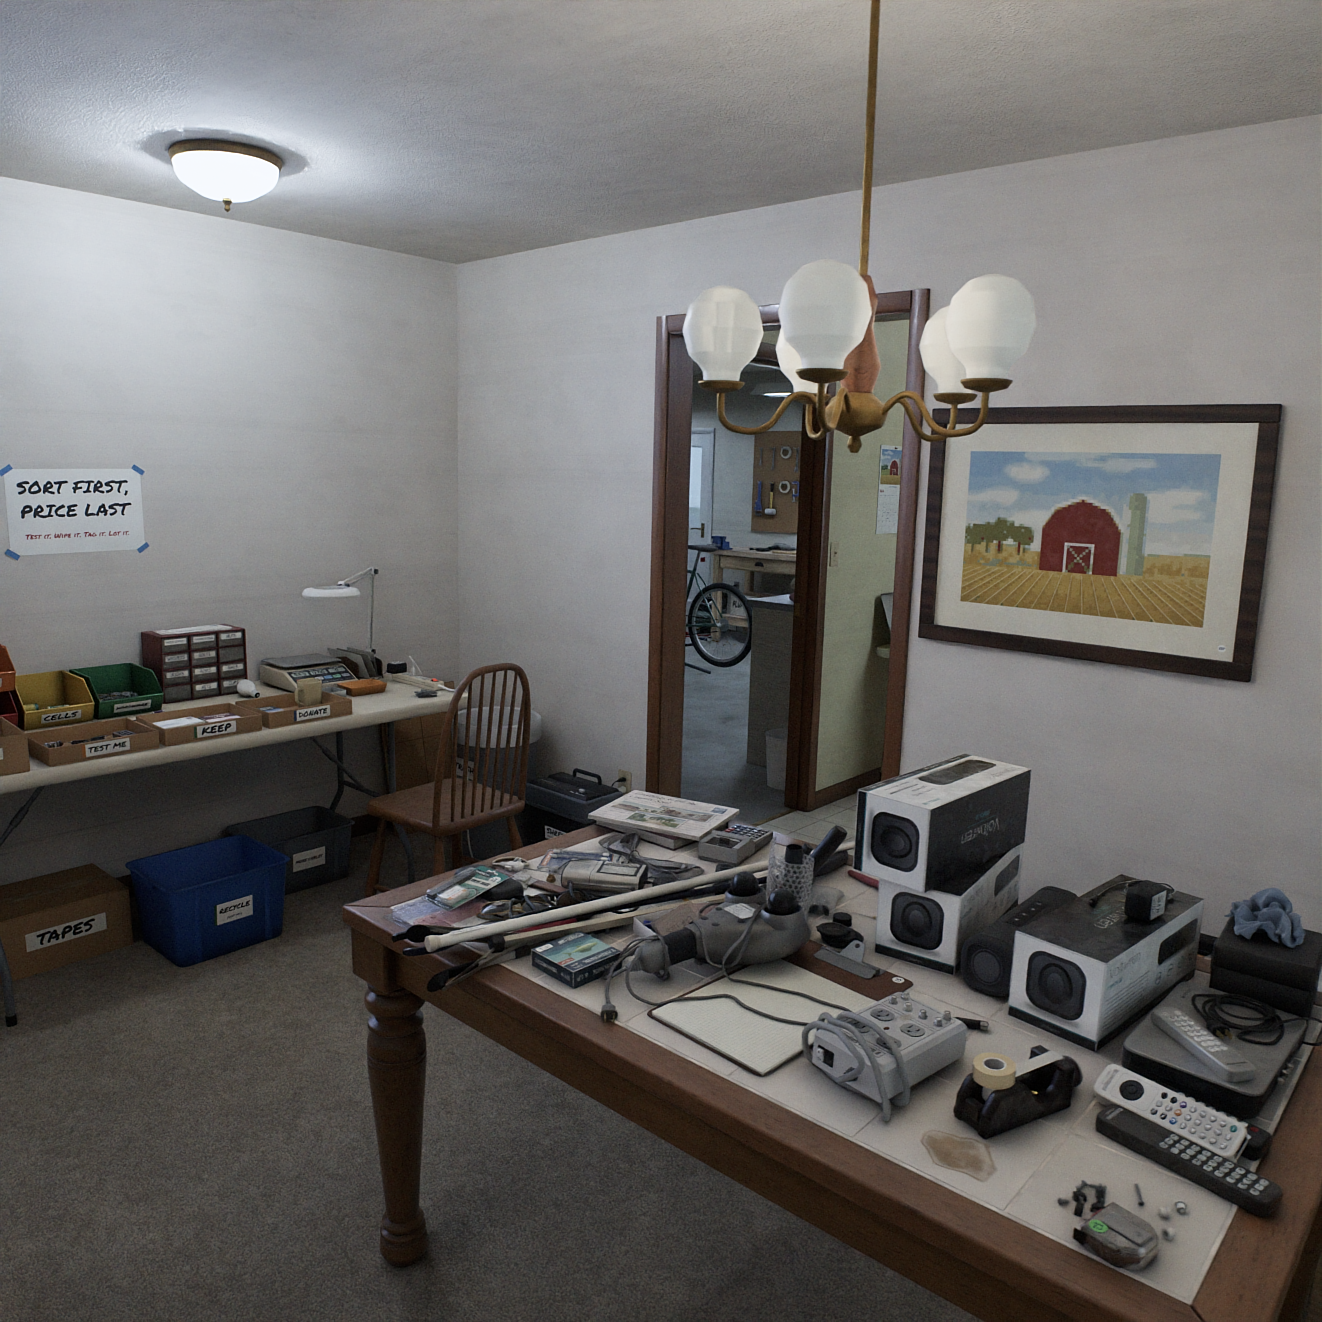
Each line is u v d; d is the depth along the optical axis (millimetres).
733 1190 2252
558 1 1895
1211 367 2519
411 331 4272
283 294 3832
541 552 4240
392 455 4285
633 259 3734
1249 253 2432
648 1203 2206
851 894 2004
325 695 3539
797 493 9880
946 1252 1143
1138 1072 1366
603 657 4066
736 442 10346
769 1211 2190
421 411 4363
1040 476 2817
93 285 3333
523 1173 2290
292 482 3965
